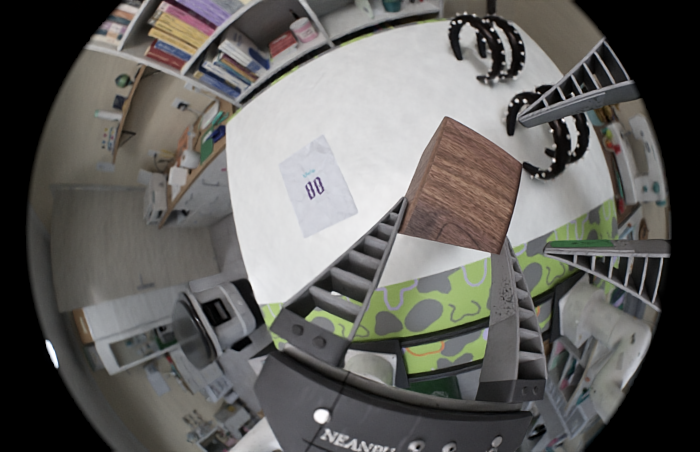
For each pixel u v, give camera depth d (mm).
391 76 342
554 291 226
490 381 56
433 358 350
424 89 321
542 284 255
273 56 517
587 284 158
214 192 1134
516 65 159
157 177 943
